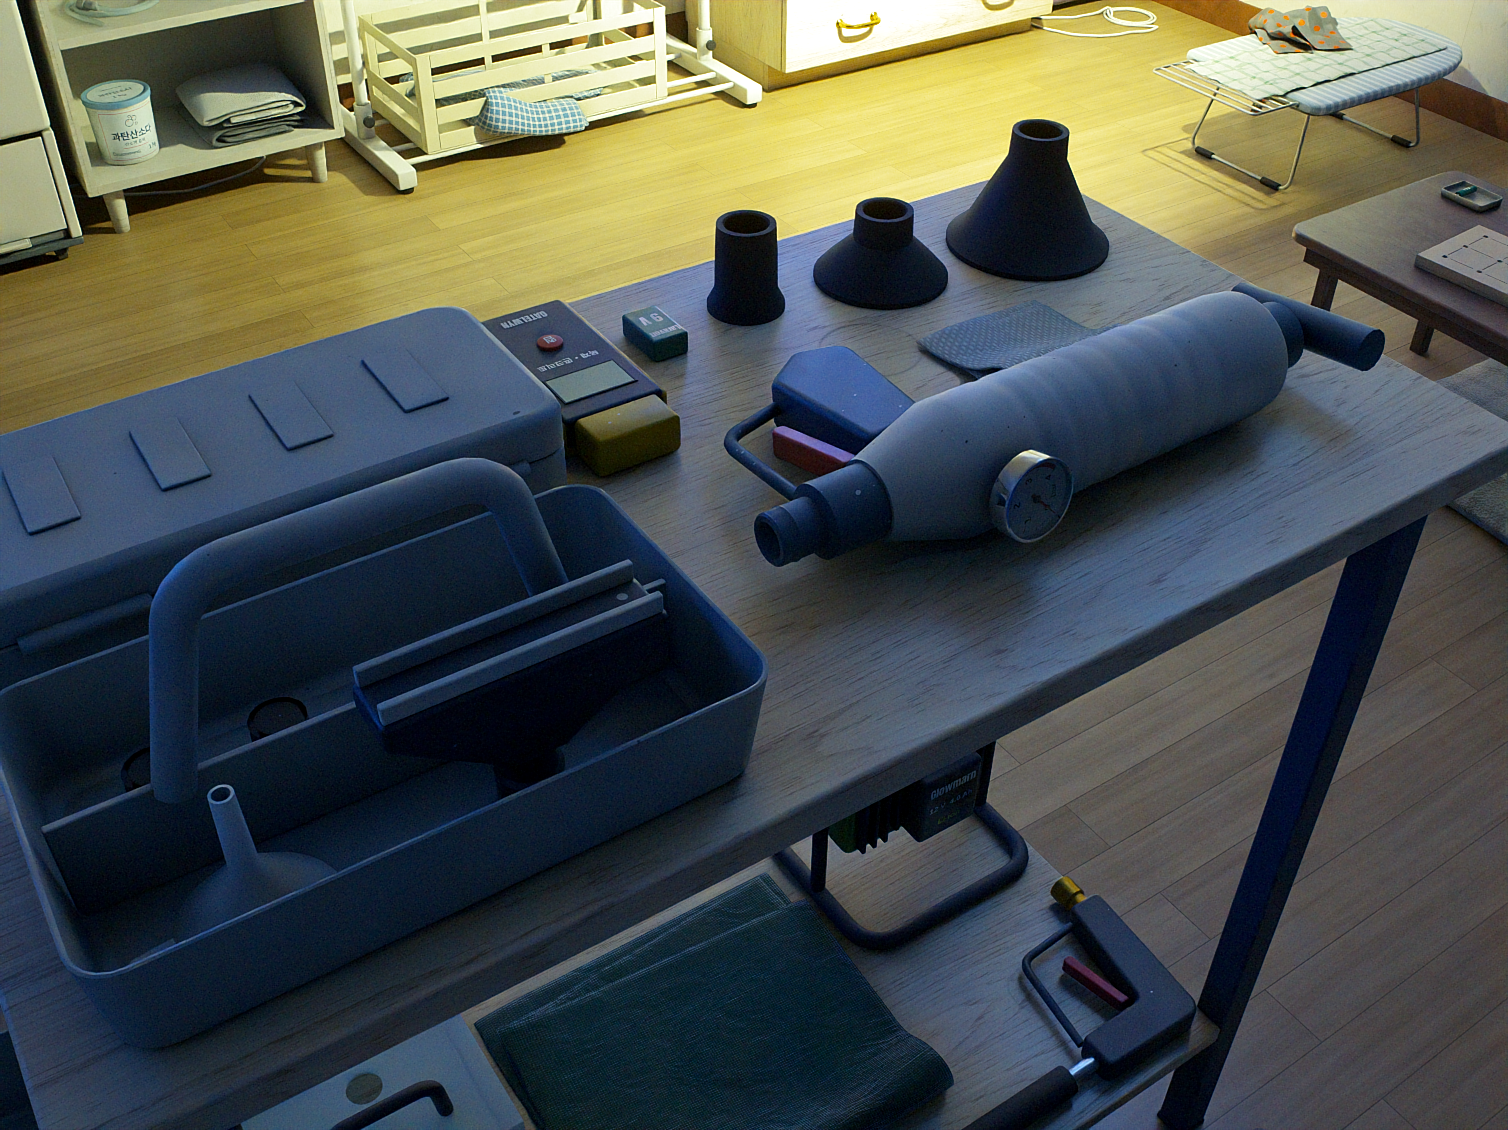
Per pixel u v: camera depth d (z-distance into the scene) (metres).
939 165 3.034
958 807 1.281
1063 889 1.321
